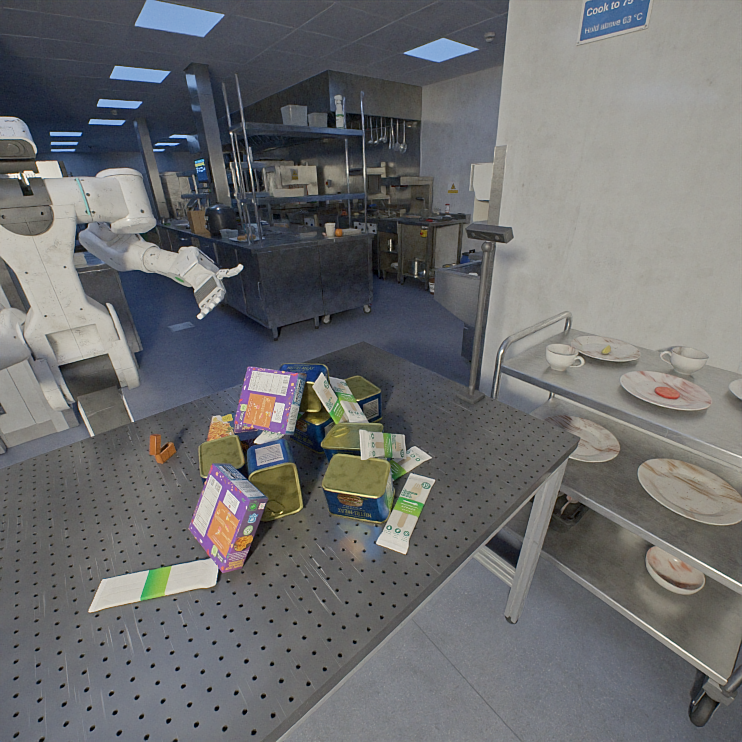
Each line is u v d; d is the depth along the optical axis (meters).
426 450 0.860
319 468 0.815
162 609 0.543
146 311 4.631
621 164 1.160
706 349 1.137
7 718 0.420
